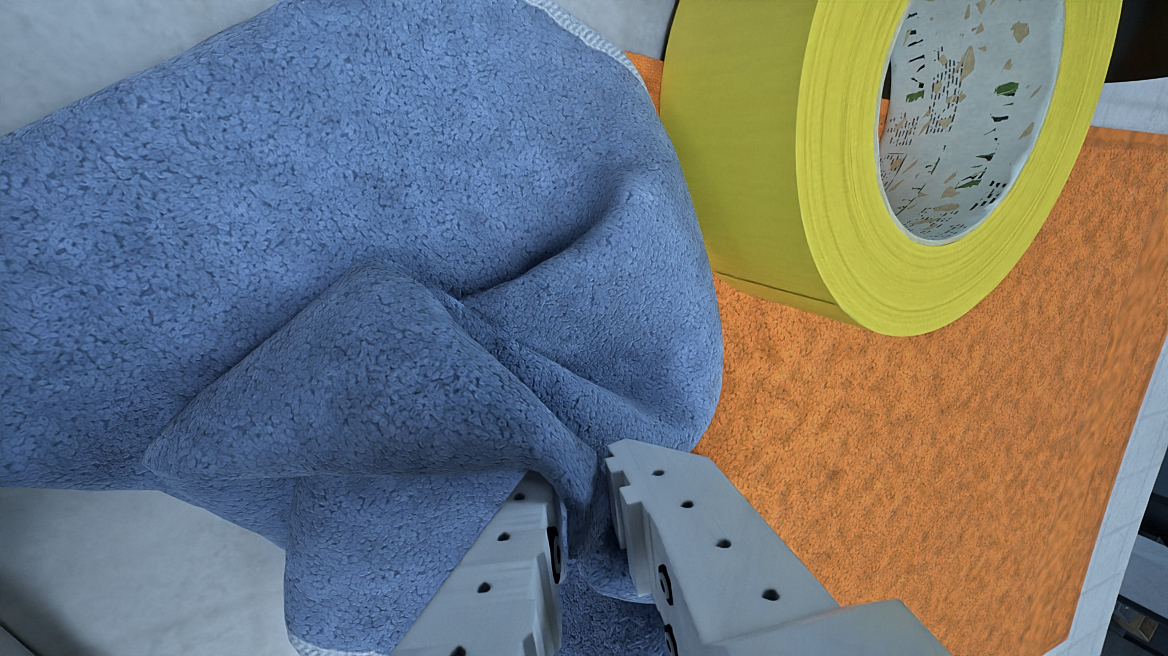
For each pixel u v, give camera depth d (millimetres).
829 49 130
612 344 147
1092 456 422
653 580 93
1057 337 346
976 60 192
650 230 134
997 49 187
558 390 126
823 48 129
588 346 145
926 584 343
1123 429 437
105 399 111
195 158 107
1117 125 321
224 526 142
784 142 135
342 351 98
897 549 315
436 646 70
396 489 120
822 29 127
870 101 141
